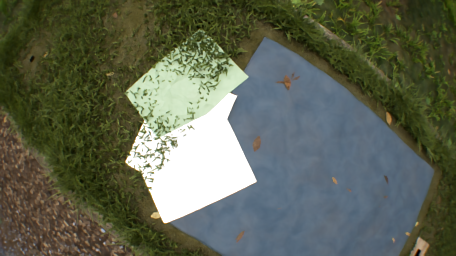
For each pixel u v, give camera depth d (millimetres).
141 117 547
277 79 568
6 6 1030
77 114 553
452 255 462
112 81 572
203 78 567
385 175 534
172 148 547
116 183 539
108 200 512
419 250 505
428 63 959
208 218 528
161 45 583
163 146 548
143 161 545
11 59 582
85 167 521
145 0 603
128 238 495
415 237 506
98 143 551
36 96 552
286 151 547
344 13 976
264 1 571
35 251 830
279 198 532
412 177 531
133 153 546
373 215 515
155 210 531
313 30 572
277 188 536
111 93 560
